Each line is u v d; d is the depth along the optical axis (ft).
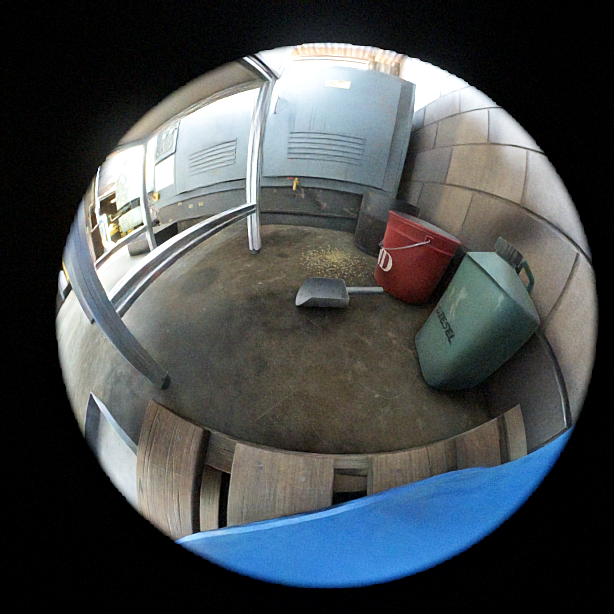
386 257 1.656
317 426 0.795
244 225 3.110
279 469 0.353
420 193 2.300
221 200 2.688
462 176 1.135
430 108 0.883
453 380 0.884
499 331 0.542
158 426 0.304
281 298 1.498
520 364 0.634
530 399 0.427
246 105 1.016
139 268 0.450
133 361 0.438
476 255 0.670
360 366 1.111
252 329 1.204
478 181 0.905
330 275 1.891
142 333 0.910
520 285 0.450
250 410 0.792
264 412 0.802
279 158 2.109
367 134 1.695
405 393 0.987
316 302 1.334
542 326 0.461
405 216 1.748
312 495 0.302
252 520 0.188
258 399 0.850
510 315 0.467
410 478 0.341
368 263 2.287
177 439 0.310
